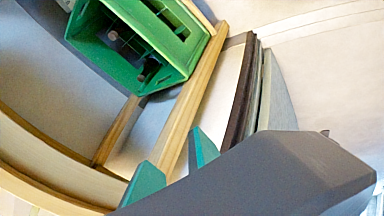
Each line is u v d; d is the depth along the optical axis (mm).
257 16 619
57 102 522
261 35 690
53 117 502
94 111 638
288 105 862
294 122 1008
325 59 651
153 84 624
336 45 563
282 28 619
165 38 434
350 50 542
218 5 632
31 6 411
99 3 456
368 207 3090
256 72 588
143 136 646
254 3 571
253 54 592
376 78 563
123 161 616
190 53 499
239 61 578
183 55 474
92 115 629
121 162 621
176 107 422
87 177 220
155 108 742
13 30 366
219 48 586
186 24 513
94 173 231
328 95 827
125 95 761
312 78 780
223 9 643
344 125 982
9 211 140
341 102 822
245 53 589
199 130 95
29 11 408
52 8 494
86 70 630
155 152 352
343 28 481
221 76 585
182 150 459
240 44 650
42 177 165
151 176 96
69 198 179
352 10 393
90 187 219
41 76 477
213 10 661
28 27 420
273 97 585
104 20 583
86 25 512
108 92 700
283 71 823
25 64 423
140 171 90
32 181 145
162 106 712
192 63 487
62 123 526
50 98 501
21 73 411
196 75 471
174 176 410
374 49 460
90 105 628
